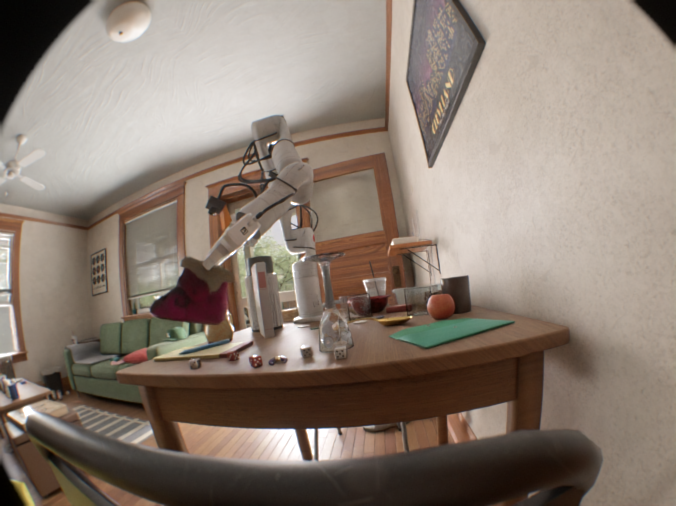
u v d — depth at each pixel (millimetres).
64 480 71
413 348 378
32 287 1653
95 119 1138
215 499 53
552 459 55
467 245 864
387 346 415
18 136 565
